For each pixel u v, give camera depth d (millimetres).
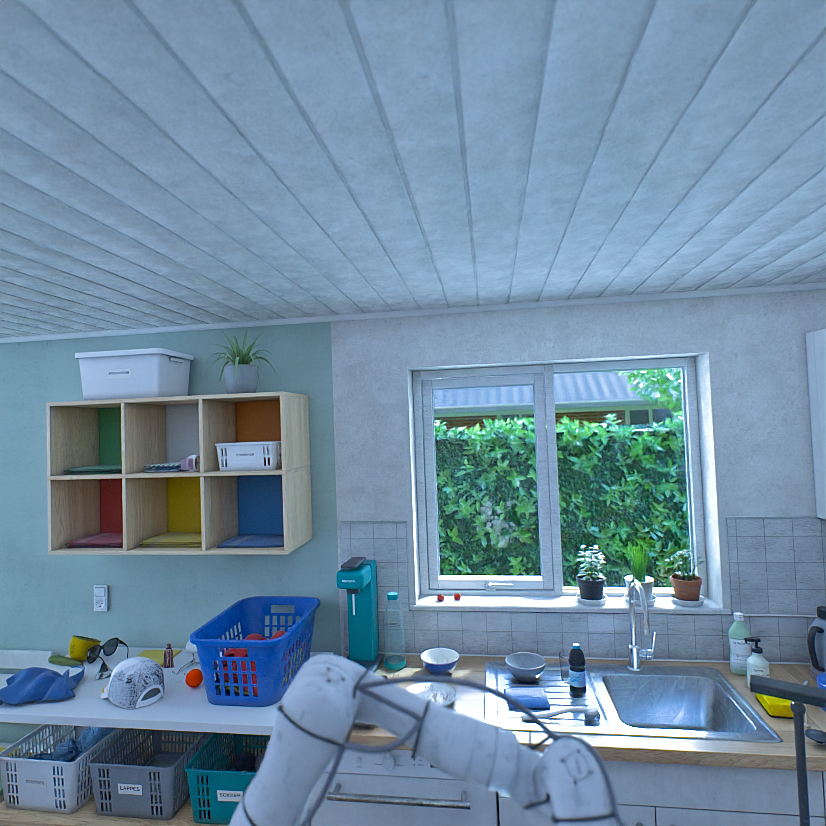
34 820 1930
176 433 2487
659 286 2076
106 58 722
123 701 1920
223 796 1866
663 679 2021
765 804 1567
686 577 2192
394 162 1032
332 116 874
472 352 2312
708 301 2181
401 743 653
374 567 2257
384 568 2330
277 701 1927
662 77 804
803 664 2079
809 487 2106
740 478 2143
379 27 684
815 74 810
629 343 2220
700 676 2008
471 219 1348
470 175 1098
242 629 2296
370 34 695
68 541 2336
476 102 850
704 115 910
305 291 1972
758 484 2133
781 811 1560
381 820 1737
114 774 1924
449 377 2477
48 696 1970
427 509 2477
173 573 2480
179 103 825
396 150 1000
